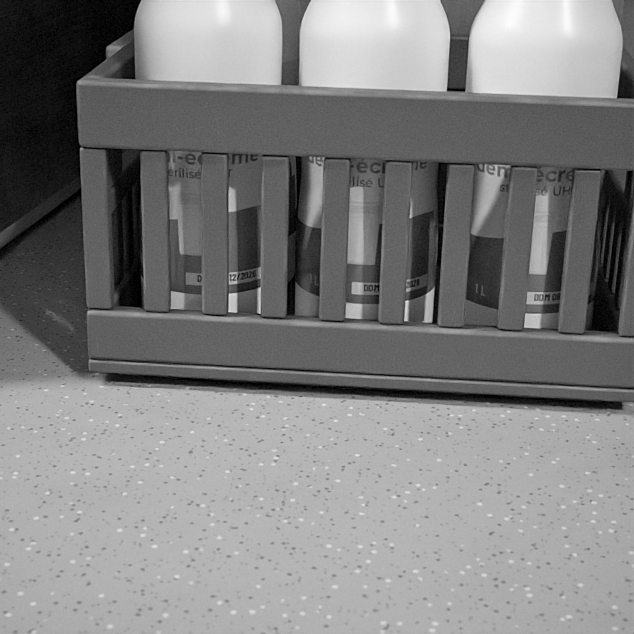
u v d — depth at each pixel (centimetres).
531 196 65.0
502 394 68.9
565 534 57.3
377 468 62.7
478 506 59.4
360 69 64.9
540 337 67.5
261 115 64.4
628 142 63.3
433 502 59.7
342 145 64.6
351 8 64.6
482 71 65.9
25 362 73.7
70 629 49.8
